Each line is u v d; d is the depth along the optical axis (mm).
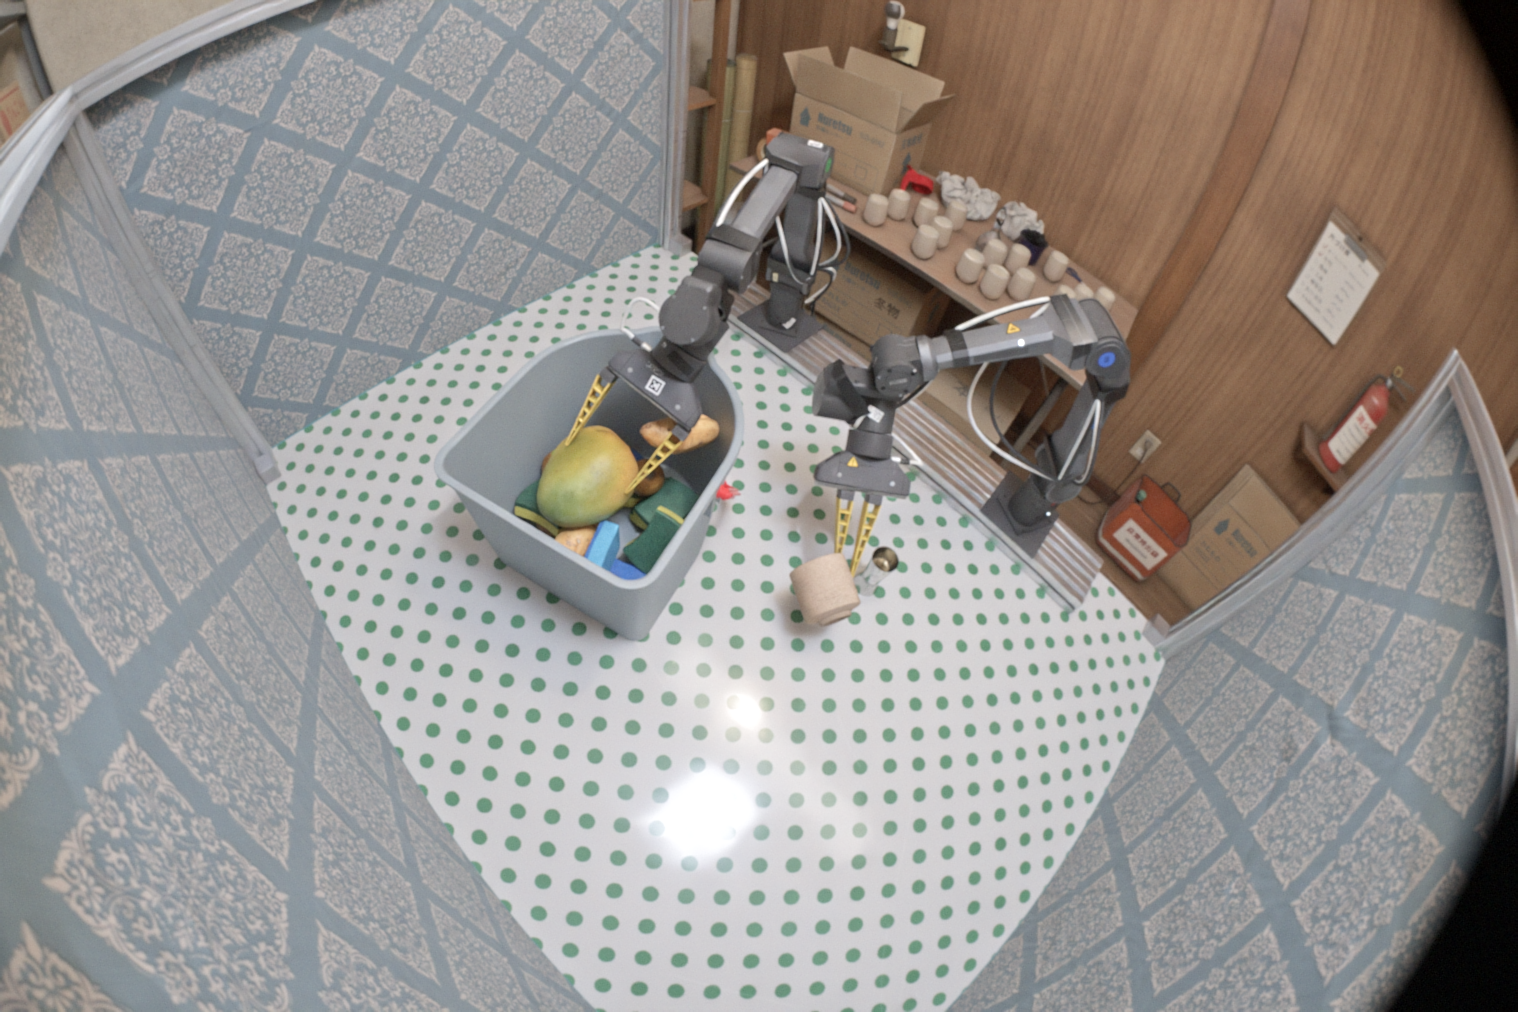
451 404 1077
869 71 1619
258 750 333
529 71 869
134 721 210
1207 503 1428
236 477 768
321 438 1032
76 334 360
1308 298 831
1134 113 1089
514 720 739
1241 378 1160
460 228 1006
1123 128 1149
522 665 787
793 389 1093
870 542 895
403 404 1079
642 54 977
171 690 269
